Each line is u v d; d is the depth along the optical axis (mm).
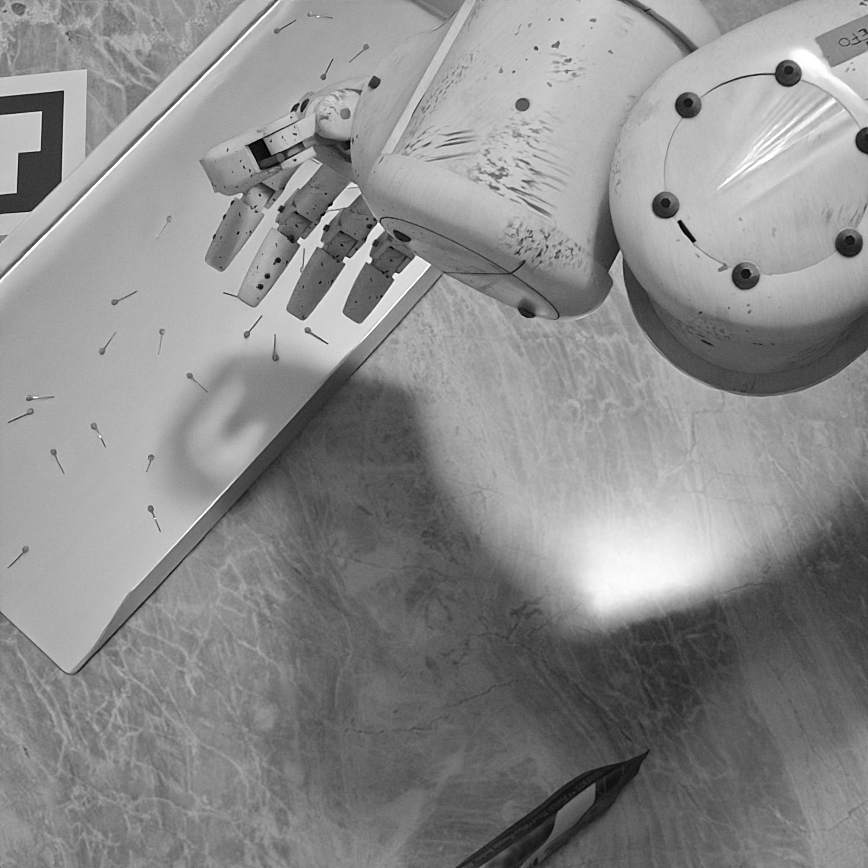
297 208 702
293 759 713
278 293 825
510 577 737
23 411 816
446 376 790
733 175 431
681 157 437
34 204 874
